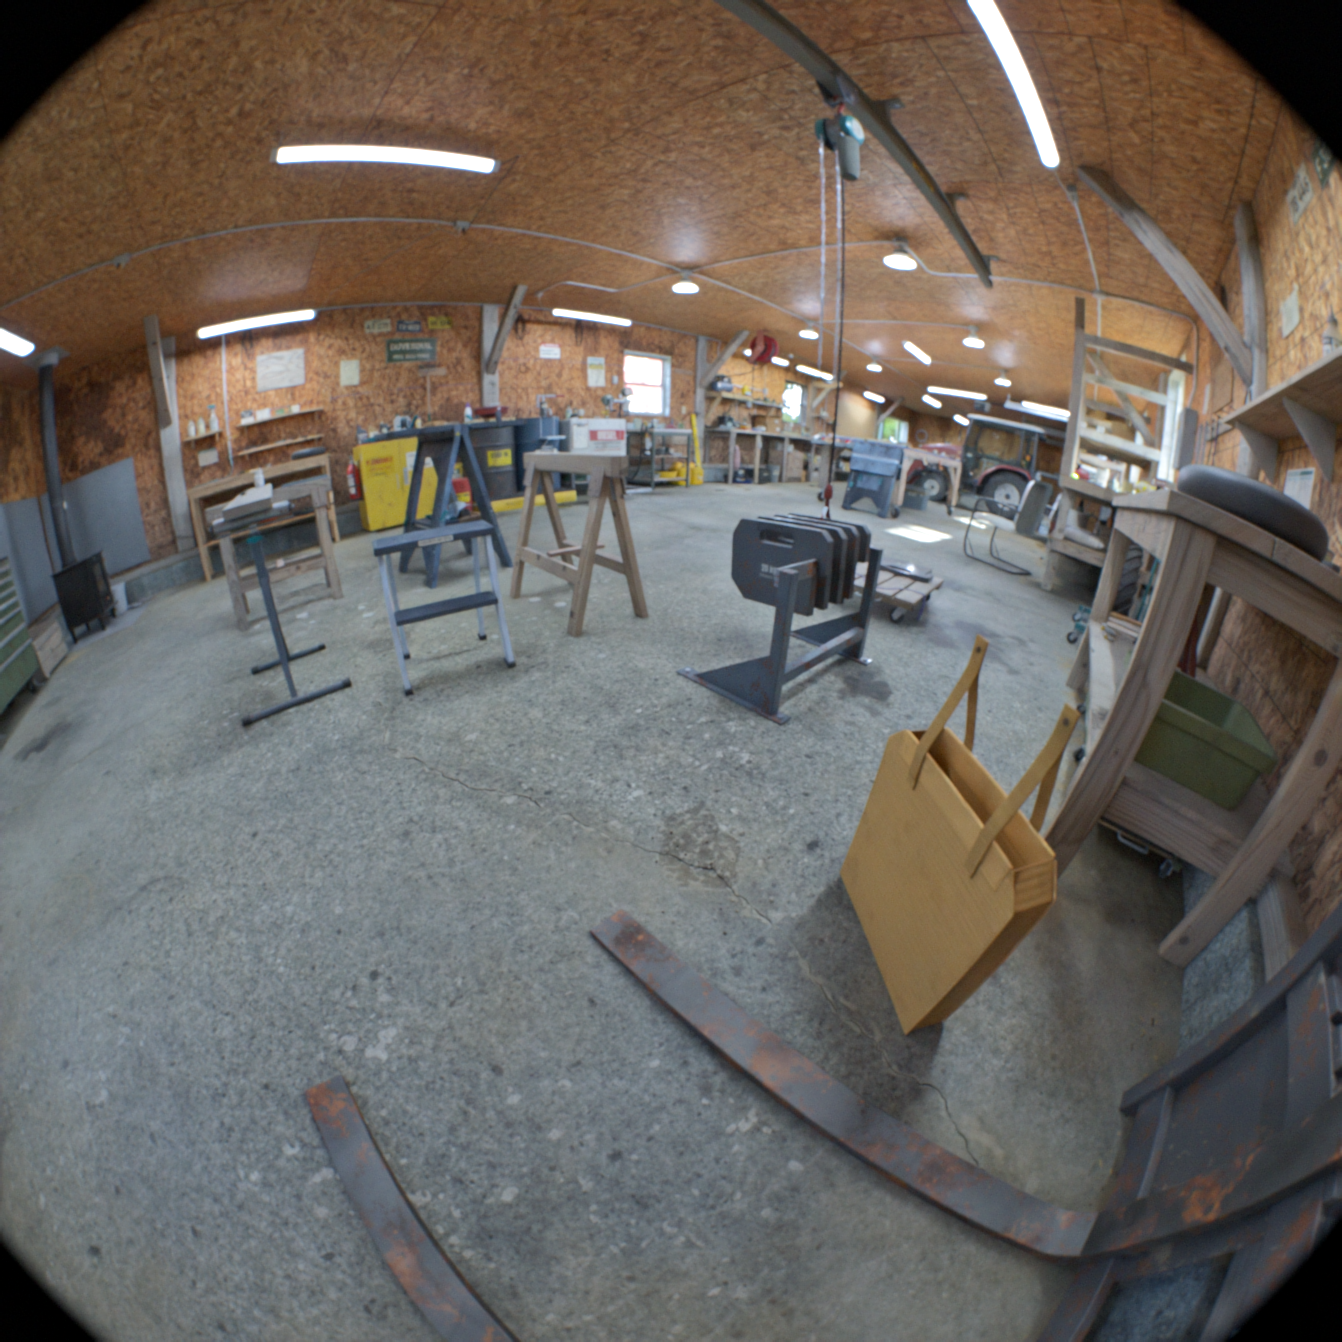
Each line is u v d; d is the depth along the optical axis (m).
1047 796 0.473
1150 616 0.554
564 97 1.019
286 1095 0.444
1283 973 0.185
